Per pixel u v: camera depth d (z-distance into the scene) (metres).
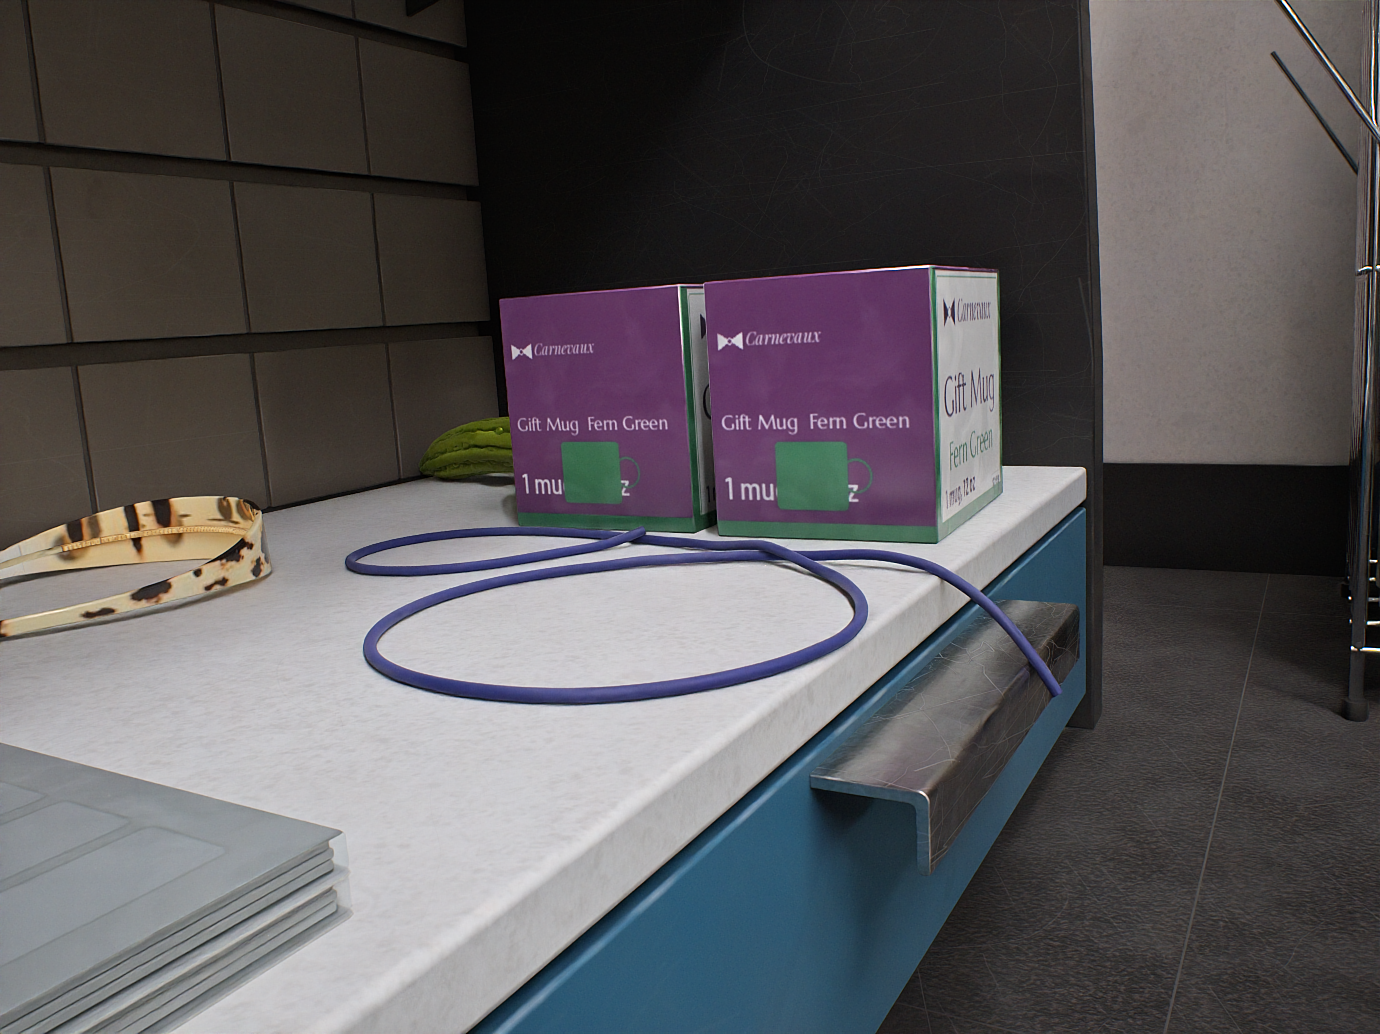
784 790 0.295
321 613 0.408
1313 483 0.980
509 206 0.813
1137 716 0.689
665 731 0.270
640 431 0.519
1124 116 1.006
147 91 0.589
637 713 0.283
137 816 0.198
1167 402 1.032
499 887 0.198
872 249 0.687
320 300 0.697
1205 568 1.037
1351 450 0.848
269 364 0.665
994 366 0.547
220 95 0.630
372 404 0.738
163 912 0.163
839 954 0.333
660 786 0.241
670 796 0.243
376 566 0.466
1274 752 0.622
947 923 0.472
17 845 0.188
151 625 0.405
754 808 0.280
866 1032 0.356
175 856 0.181
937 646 0.407
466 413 0.819
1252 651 0.799
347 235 0.714
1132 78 0.997
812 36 0.681
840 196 0.691
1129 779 0.600
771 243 0.718
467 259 0.814
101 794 0.209
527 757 0.258
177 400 0.612
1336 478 0.971
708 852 0.260
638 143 0.752
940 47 0.645
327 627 0.387
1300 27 0.608
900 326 0.451
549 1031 0.207
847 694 0.332
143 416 0.595
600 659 0.331
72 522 0.510
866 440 0.466
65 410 0.557
